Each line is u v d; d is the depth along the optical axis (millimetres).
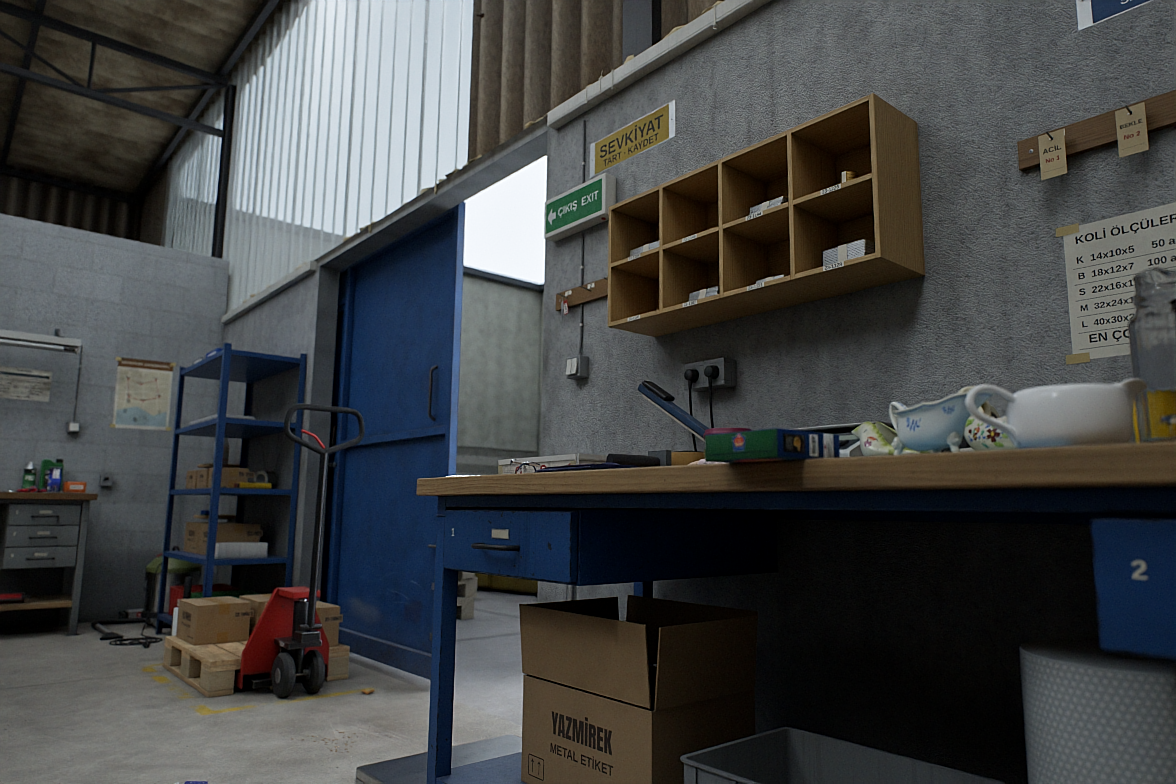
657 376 2308
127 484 5433
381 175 4149
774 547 1801
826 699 1780
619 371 2439
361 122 4473
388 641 3811
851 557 1769
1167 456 716
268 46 6006
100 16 5982
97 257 5457
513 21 3262
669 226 2103
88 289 5401
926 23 1765
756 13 2158
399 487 3905
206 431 4705
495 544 1597
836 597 1788
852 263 1631
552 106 2932
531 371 19027
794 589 1875
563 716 1590
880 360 1765
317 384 4457
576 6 2961
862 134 1791
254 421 4308
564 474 1390
